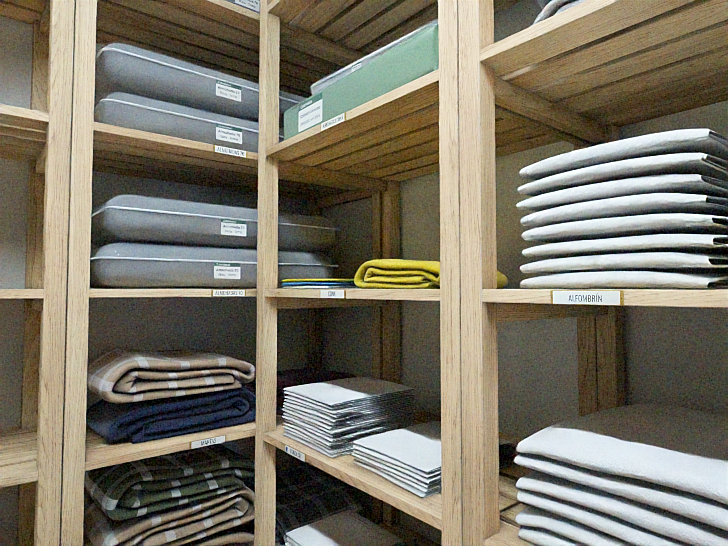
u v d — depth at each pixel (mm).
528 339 1266
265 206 1320
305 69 1696
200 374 1315
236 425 1363
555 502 702
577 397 1161
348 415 1133
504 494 917
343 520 1323
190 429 1282
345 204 1896
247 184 1685
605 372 1057
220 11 1340
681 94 904
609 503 640
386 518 1582
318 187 1735
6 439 1235
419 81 878
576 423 794
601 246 654
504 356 1320
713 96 913
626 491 622
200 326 1704
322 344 1990
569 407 1175
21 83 1401
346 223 1888
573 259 688
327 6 1316
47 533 1026
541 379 1234
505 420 1312
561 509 691
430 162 1391
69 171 1075
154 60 1230
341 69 1166
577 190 687
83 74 1098
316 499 1567
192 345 1685
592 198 677
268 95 1337
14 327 1371
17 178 1387
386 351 1605
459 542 776
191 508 1279
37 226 1367
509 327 1311
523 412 1271
